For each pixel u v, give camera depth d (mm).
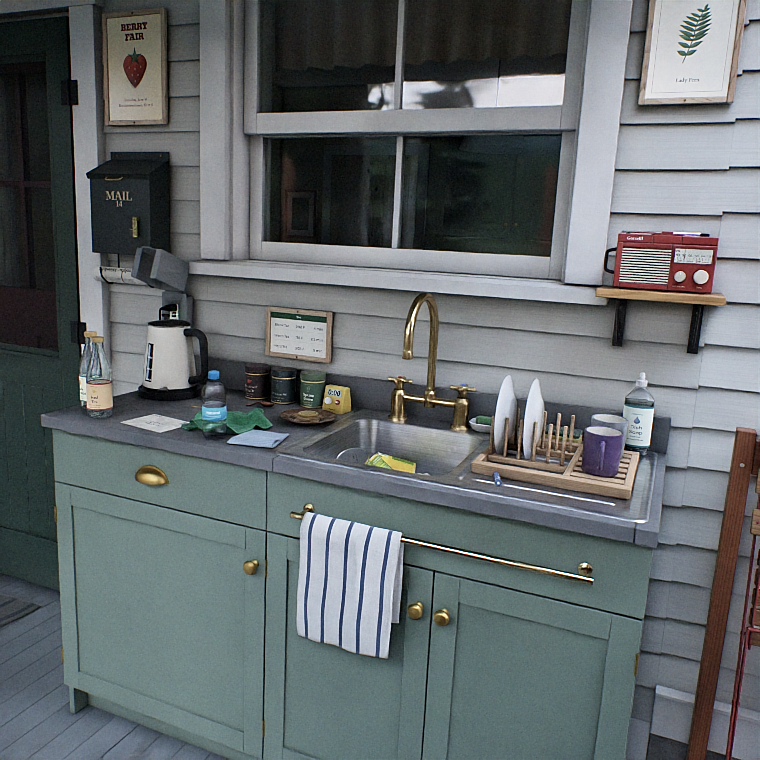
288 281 2097
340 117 2003
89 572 1886
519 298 1780
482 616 1447
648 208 1671
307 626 1542
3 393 2624
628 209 1688
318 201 5764
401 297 1961
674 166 1634
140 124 2186
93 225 2223
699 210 1628
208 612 1742
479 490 1402
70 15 2207
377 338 2009
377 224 5566
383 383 1998
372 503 1498
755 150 1567
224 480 1646
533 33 1965
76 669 1961
